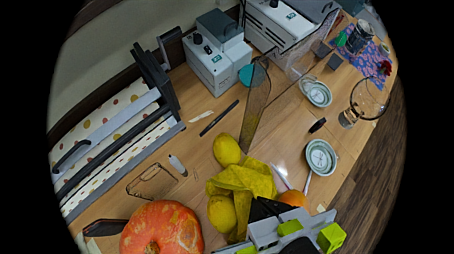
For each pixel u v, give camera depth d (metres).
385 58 0.653
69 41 0.300
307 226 0.193
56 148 0.328
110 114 0.371
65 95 0.368
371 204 1.182
